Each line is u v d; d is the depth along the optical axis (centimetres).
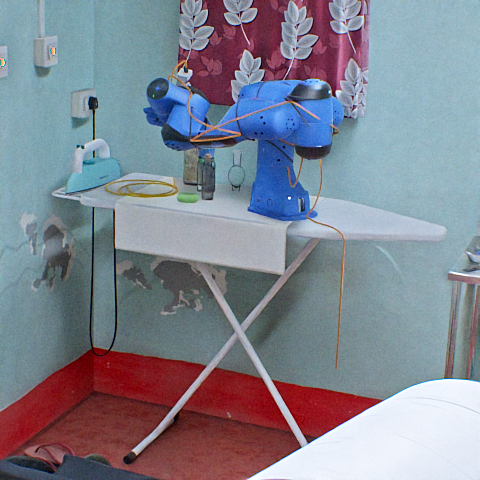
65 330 415.2
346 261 390.3
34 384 400.2
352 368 399.5
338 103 328.9
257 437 409.3
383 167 377.2
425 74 364.4
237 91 377.0
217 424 418.1
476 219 370.1
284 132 318.1
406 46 364.4
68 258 409.8
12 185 369.8
